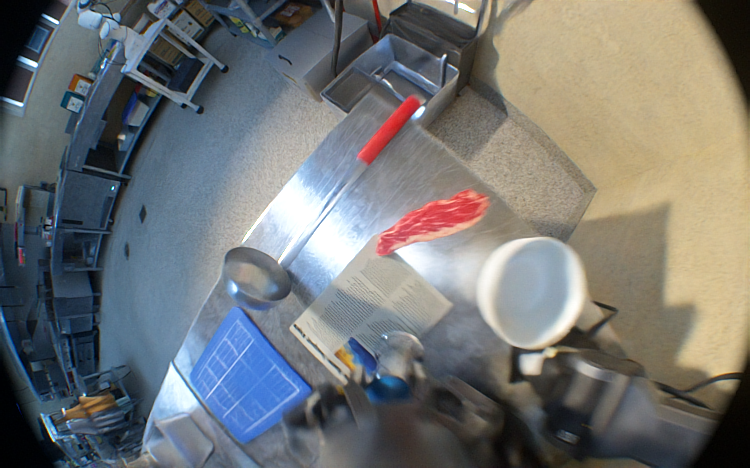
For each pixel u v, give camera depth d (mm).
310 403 134
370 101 307
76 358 1428
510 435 166
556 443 111
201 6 1253
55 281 1128
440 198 283
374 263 292
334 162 310
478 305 267
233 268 278
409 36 856
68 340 1330
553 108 793
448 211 271
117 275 1760
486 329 262
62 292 1190
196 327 346
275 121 1371
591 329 230
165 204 1559
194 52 1706
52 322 1075
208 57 1280
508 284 225
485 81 1019
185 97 1328
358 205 301
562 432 113
